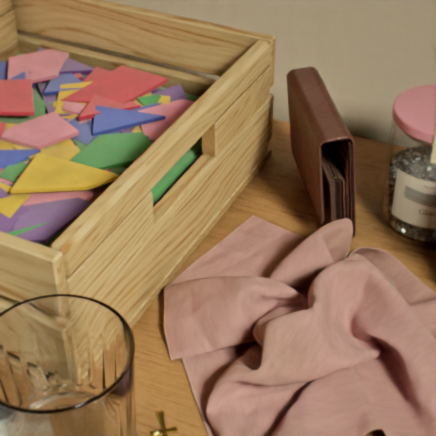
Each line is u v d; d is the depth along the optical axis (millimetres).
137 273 583
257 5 772
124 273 566
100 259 531
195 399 548
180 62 742
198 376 563
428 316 589
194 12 800
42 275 495
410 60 746
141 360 576
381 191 723
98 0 752
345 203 660
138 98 714
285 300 596
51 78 742
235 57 715
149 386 558
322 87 674
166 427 532
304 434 501
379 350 570
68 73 752
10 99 696
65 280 500
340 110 800
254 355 567
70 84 734
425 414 526
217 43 715
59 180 609
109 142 662
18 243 495
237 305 577
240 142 689
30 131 670
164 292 615
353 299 585
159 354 580
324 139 617
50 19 780
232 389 539
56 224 578
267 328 538
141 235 573
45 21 783
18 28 802
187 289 604
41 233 570
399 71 756
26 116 697
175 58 742
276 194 719
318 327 540
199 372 566
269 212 701
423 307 591
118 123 681
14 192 602
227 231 682
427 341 550
